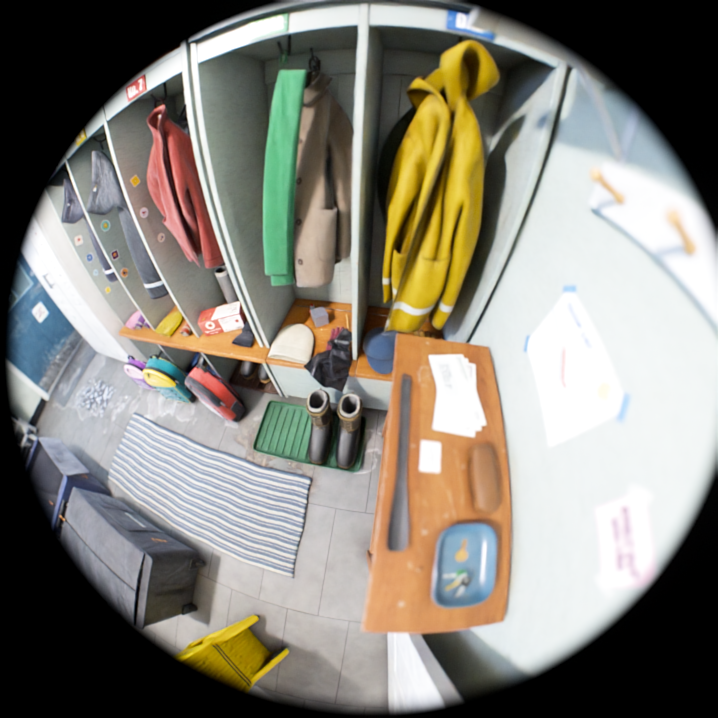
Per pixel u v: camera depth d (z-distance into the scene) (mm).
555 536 257
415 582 313
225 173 504
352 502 1061
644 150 107
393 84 466
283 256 700
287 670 405
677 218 74
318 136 507
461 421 532
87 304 809
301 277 778
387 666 470
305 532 941
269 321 1043
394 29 224
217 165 458
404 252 681
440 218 537
